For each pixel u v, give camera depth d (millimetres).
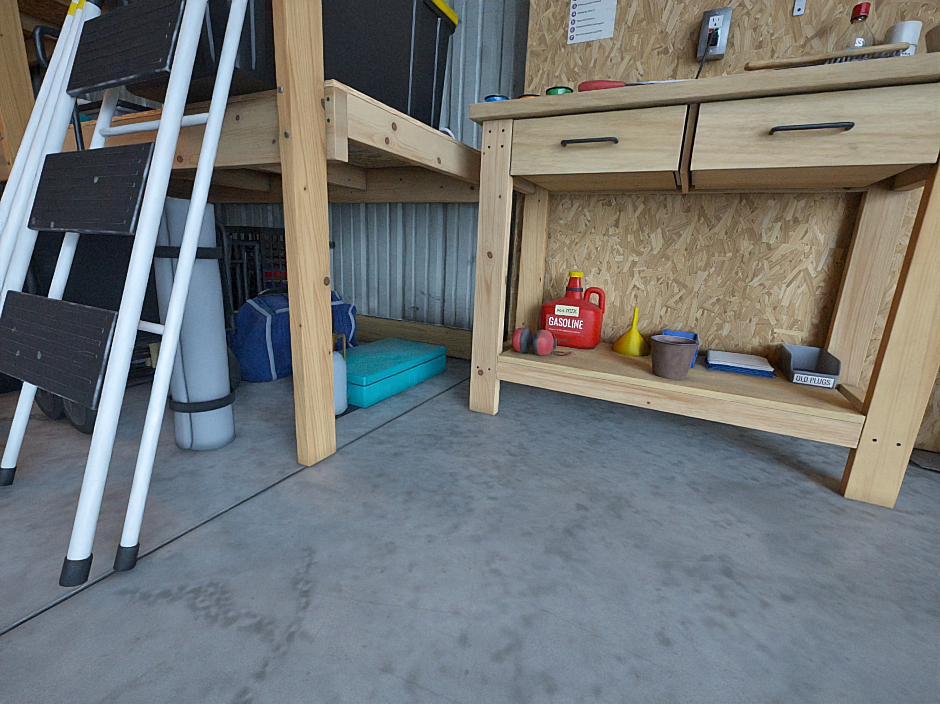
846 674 557
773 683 541
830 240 1229
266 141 982
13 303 785
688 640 596
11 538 728
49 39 2768
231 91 970
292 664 537
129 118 1200
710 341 1419
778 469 1096
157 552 713
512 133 1167
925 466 1128
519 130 1151
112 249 1118
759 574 728
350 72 1089
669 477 1032
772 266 1303
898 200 1112
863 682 547
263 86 928
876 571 747
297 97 826
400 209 2055
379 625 598
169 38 679
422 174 1731
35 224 791
